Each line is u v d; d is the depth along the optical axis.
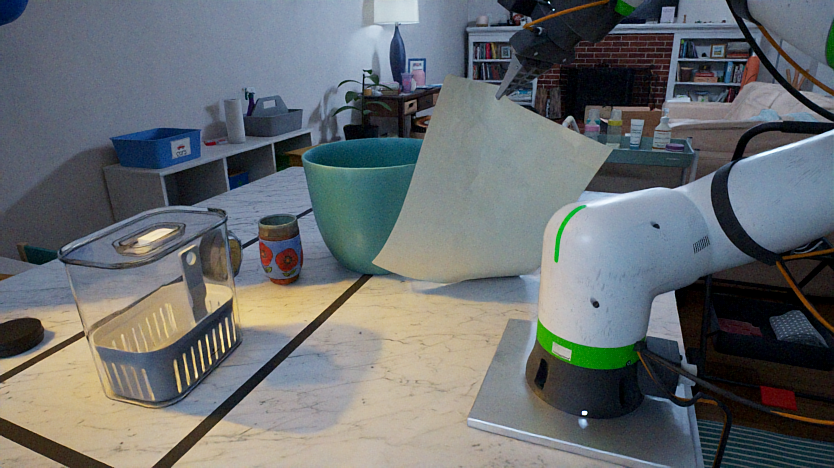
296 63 3.516
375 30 4.540
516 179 0.880
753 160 0.573
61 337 0.822
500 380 0.680
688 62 6.171
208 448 0.590
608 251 0.545
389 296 0.941
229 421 0.633
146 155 2.156
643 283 0.561
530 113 0.794
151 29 2.409
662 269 0.568
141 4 2.341
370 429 0.617
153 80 2.457
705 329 1.735
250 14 3.031
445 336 0.810
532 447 0.583
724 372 1.881
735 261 0.614
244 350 0.782
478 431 0.610
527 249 0.931
